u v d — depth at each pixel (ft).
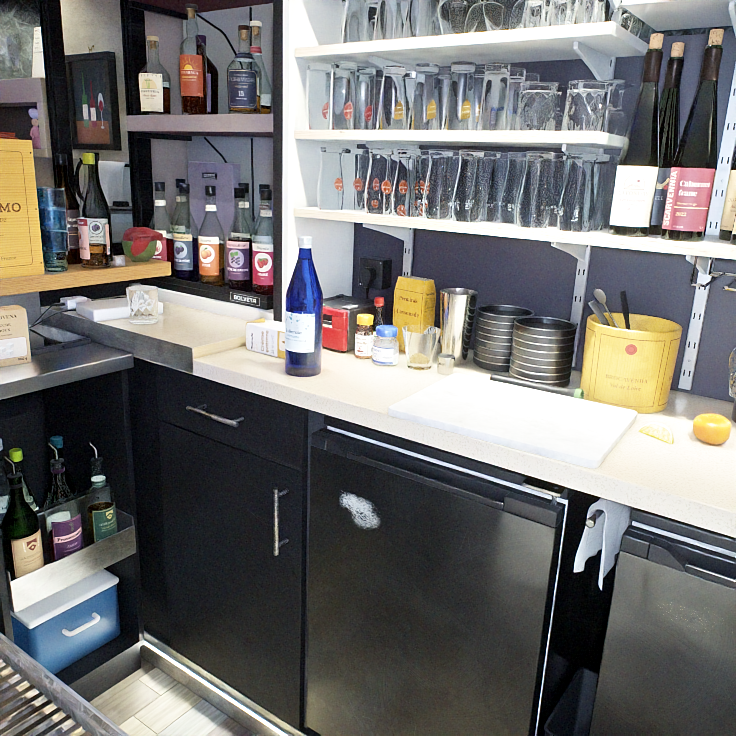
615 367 4.439
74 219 6.247
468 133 4.604
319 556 5.030
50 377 5.153
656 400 4.479
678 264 4.804
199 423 5.544
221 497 5.579
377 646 4.873
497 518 4.060
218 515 5.652
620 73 4.765
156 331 5.716
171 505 6.017
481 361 5.330
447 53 4.853
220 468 5.508
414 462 4.442
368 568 4.764
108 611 6.440
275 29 5.277
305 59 5.405
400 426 4.249
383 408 4.384
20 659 2.270
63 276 5.847
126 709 6.237
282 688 5.637
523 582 4.048
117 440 6.037
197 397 5.489
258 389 4.932
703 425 3.983
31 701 1.965
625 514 4.156
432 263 5.961
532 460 3.764
